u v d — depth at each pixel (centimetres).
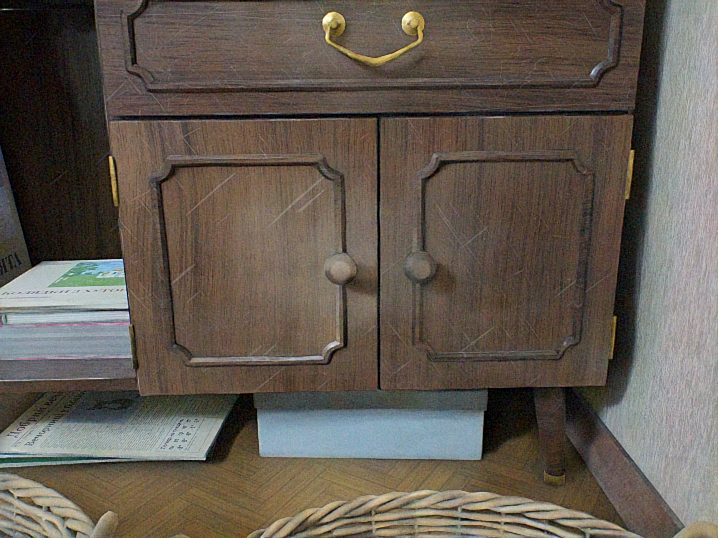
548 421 78.3
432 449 85.9
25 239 106.5
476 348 71.4
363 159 65.4
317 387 72.2
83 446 86.0
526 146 65.5
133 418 92.9
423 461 86.0
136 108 63.4
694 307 62.2
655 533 67.8
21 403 103.0
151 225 66.7
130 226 66.6
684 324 64.1
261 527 73.4
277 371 71.5
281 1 61.1
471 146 65.3
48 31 97.8
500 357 71.2
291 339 70.5
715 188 58.4
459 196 66.7
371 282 69.0
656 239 69.5
